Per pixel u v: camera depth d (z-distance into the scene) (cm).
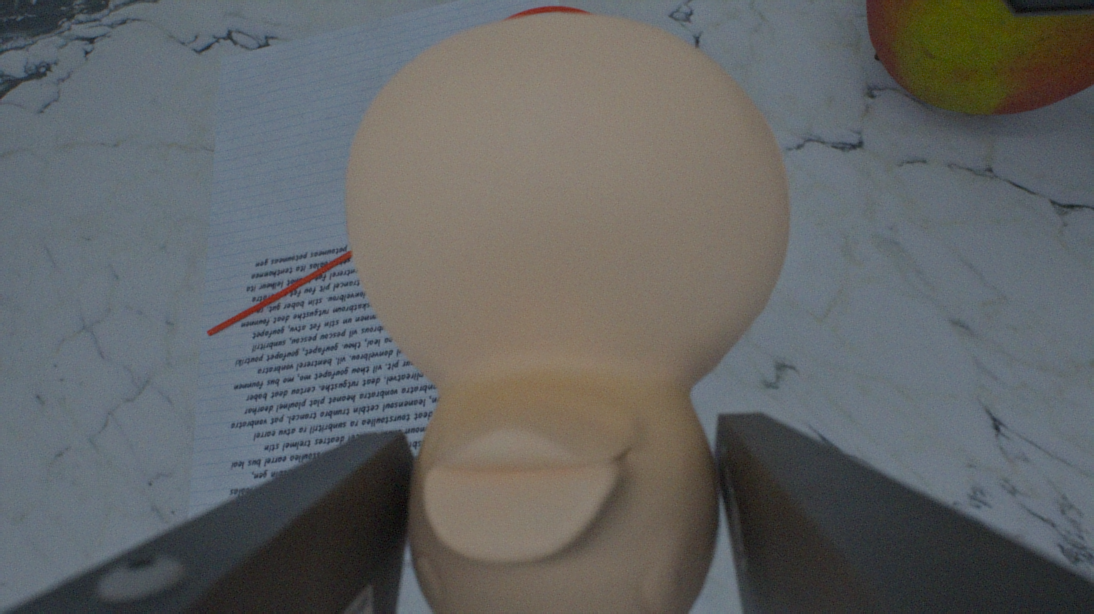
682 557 9.5
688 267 10.0
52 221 45.5
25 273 44.9
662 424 10.1
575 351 10.2
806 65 36.6
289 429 37.6
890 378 31.6
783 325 33.3
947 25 27.0
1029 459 29.5
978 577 5.0
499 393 10.1
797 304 33.4
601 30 10.1
